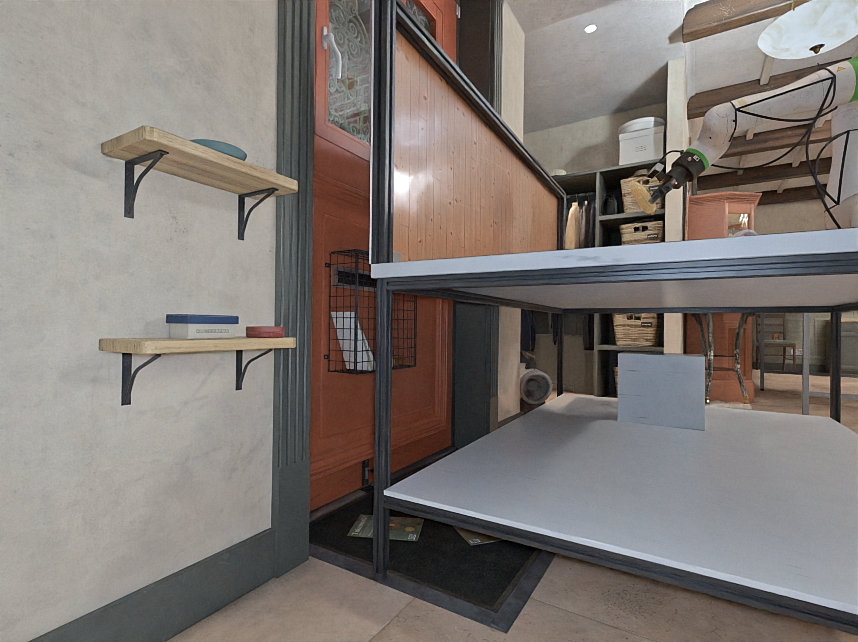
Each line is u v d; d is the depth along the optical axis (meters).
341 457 1.570
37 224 0.723
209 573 0.960
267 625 0.933
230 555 1.003
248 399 1.058
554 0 2.404
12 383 0.699
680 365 1.815
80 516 0.776
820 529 0.913
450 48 2.248
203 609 0.950
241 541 1.043
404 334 1.928
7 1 0.694
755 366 7.237
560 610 0.994
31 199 0.717
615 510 0.985
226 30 1.005
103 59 0.801
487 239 1.753
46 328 0.733
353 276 1.635
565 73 3.625
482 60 2.260
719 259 0.749
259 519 1.089
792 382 5.464
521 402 3.165
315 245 1.485
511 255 0.919
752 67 3.705
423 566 1.151
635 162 3.675
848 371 6.372
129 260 0.837
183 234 0.923
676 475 1.227
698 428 1.782
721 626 0.953
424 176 1.324
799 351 6.944
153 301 0.874
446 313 2.200
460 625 0.939
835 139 1.546
